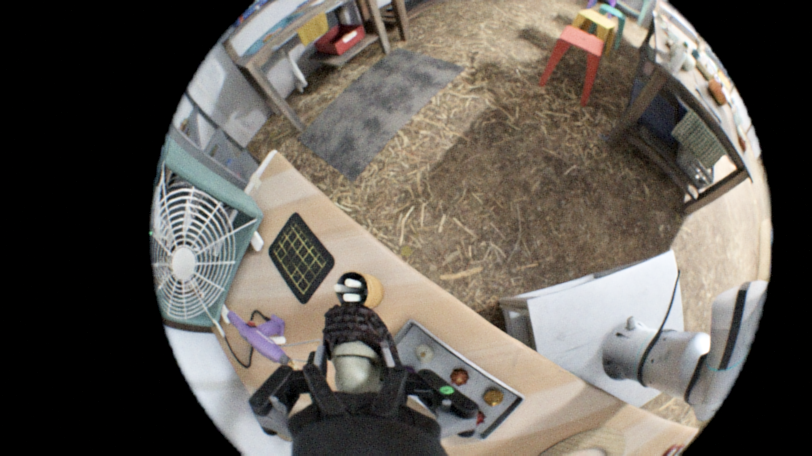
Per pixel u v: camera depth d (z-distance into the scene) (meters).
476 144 1.354
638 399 0.438
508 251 1.206
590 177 1.285
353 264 0.465
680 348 0.258
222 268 0.397
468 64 1.537
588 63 1.098
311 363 0.146
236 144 1.050
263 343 0.295
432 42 1.638
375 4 1.118
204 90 0.682
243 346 0.421
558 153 1.326
